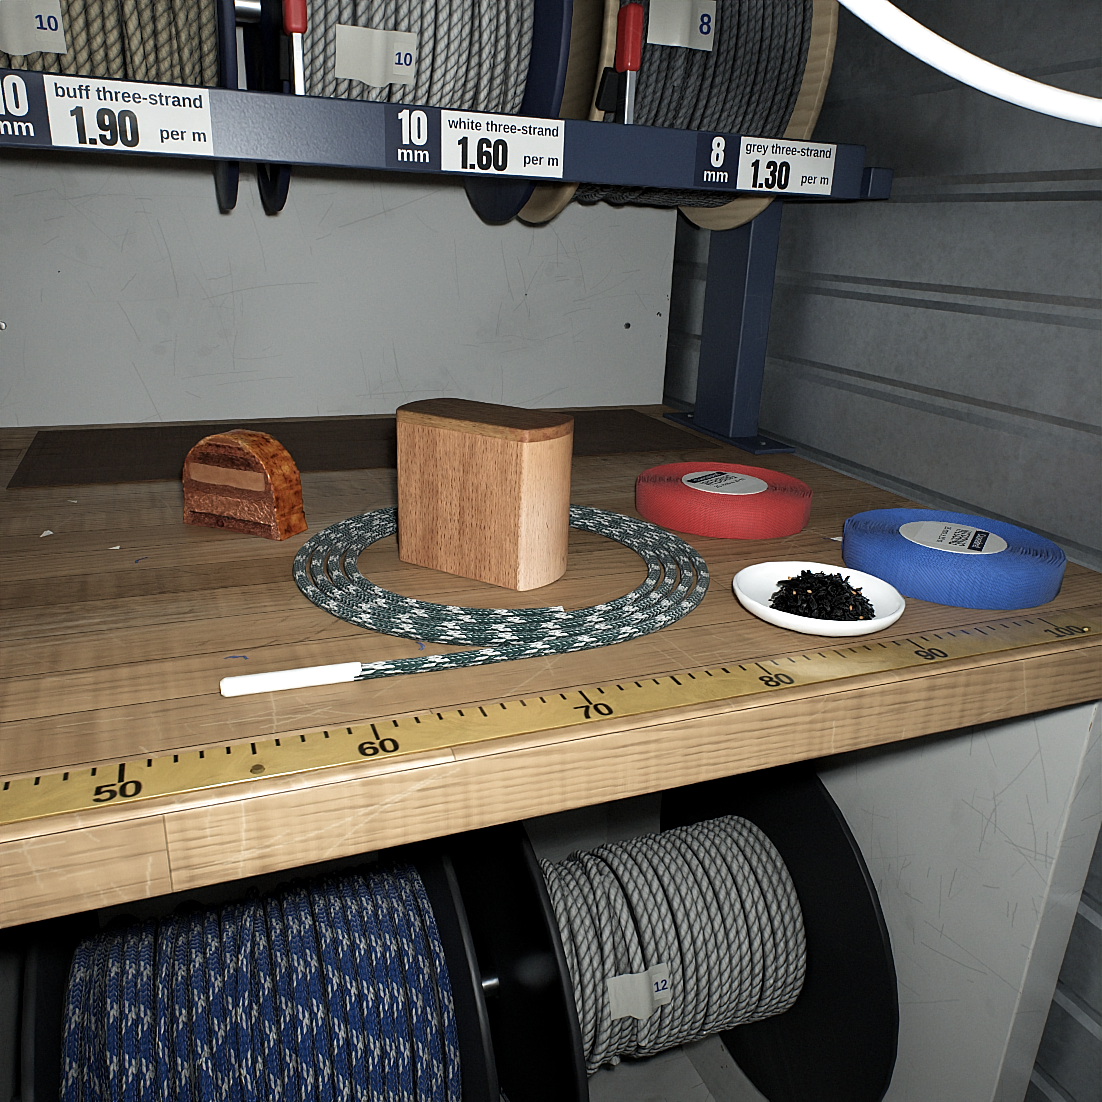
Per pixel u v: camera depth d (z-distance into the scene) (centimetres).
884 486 86.7
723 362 99.0
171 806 34.6
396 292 102.6
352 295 100.9
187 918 79.1
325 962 73.5
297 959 73.1
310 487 76.2
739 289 95.0
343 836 37.6
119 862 34.3
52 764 36.8
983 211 72.9
